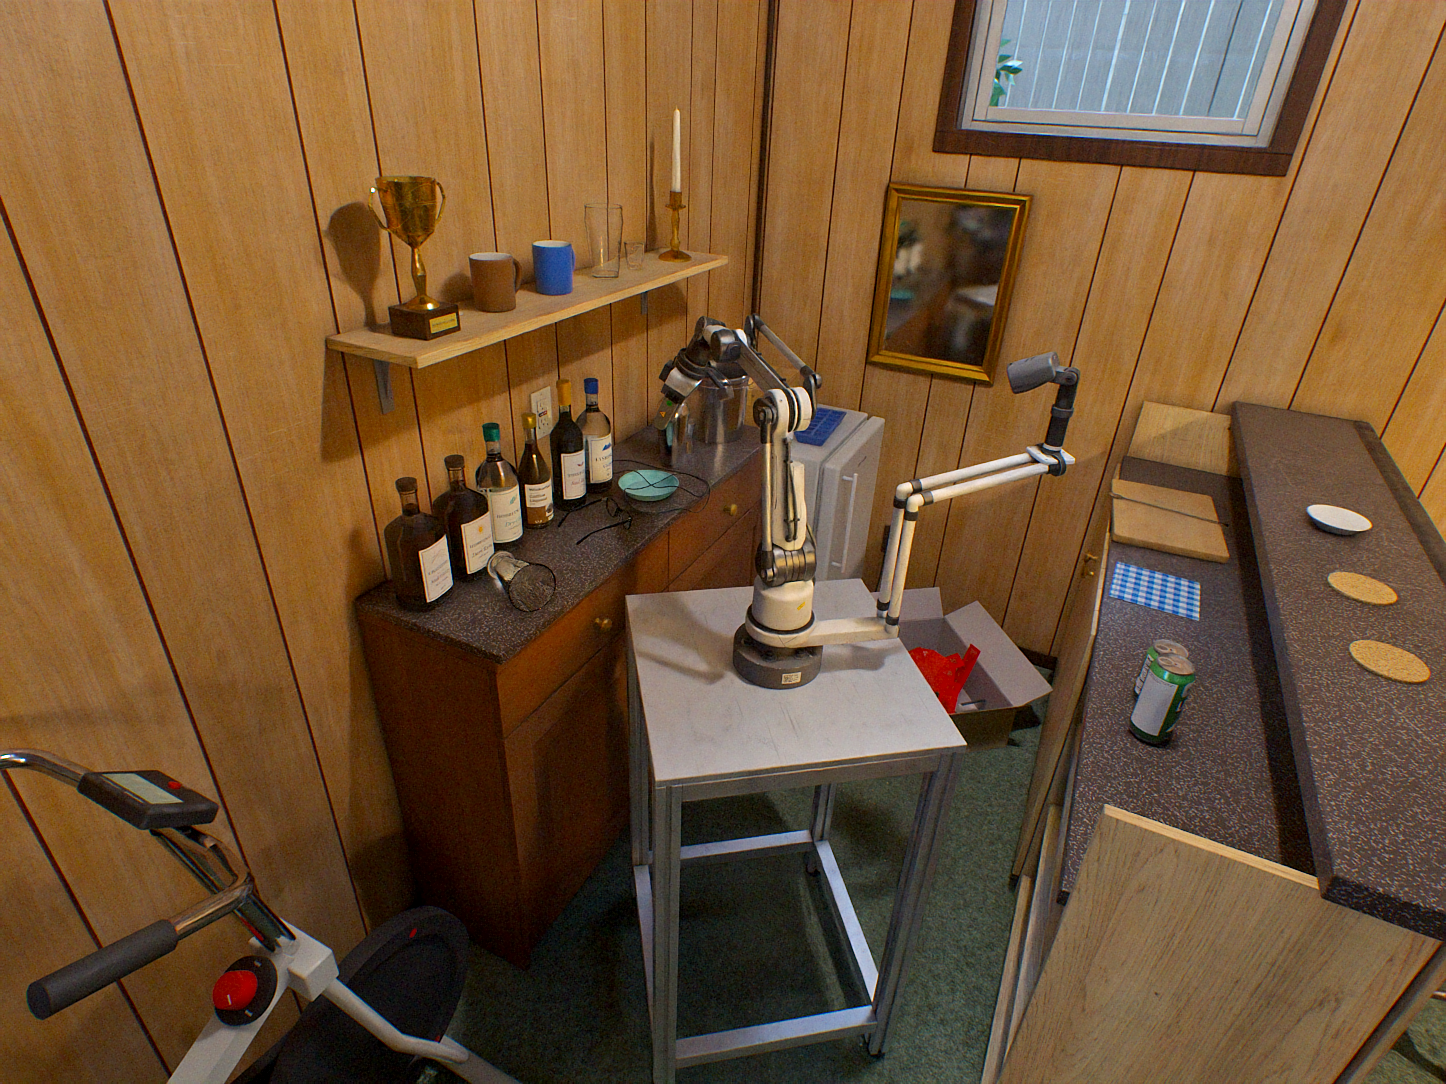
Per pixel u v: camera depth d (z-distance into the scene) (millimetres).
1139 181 2166
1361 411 2162
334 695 1528
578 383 1990
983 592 2892
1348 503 1702
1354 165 1958
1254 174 2051
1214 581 1807
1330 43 1878
